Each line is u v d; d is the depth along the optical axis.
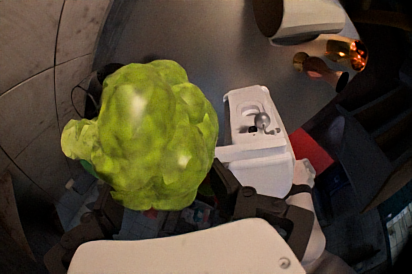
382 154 0.260
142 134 0.056
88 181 1.206
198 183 0.079
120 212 0.094
